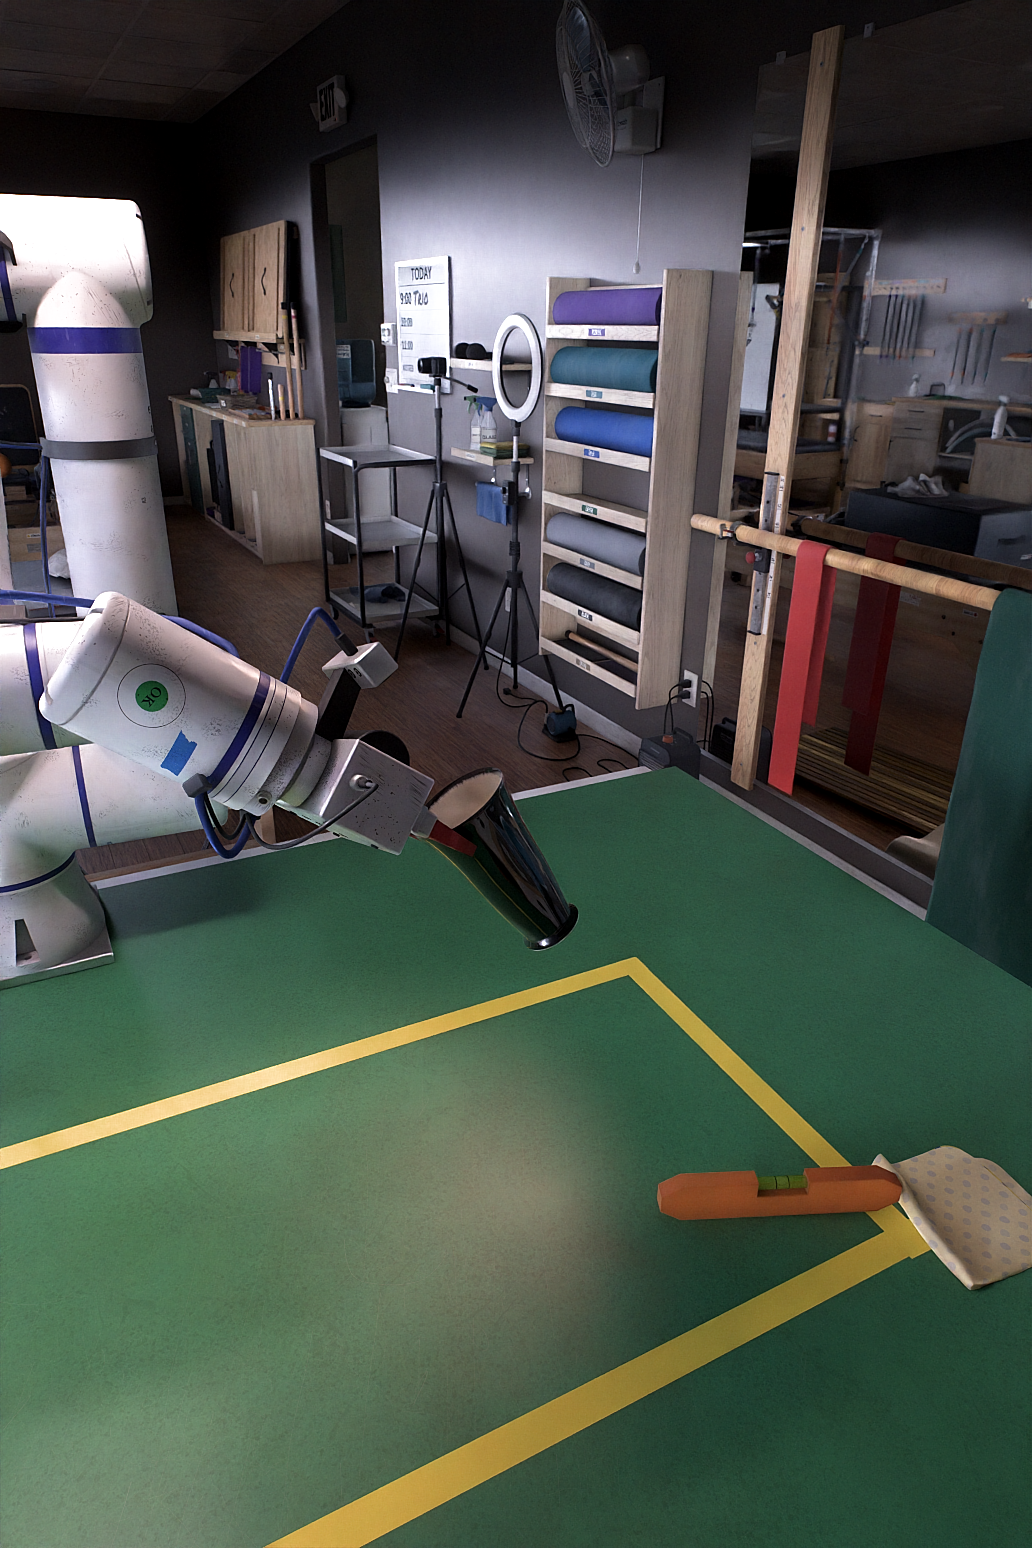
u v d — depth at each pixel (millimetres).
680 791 1803
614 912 1431
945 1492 722
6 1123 1047
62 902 1283
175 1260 896
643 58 2873
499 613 4569
